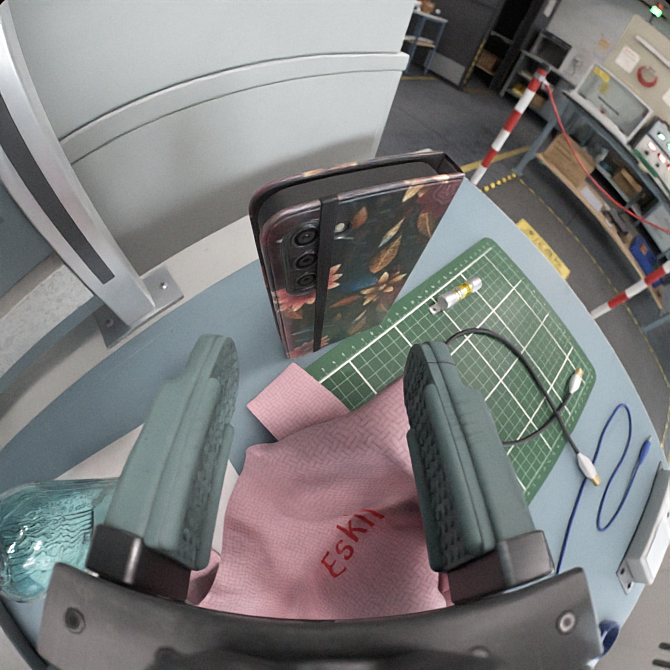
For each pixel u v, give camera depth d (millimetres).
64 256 119
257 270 246
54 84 91
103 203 212
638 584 170
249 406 200
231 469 187
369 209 96
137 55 121
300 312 151
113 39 96
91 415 179
